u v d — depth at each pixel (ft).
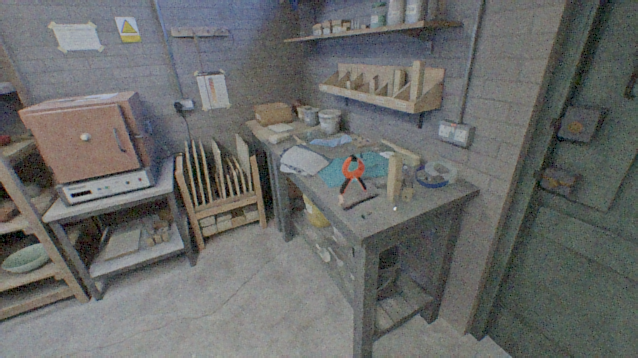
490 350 4.358
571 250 3.149
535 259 3.543
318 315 5.064
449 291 4.605
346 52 5.711
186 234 6.005
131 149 4.952
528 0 2.664
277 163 5.852
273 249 6.793
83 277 5.276
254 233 7.422
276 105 7.327
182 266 6.391
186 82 6.641
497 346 4.410
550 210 3.194
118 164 4.940
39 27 5.133
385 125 5.110
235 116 7.518
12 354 4.646
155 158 6.160
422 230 3.558
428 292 4.591
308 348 4.516
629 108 2.427
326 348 4.503
